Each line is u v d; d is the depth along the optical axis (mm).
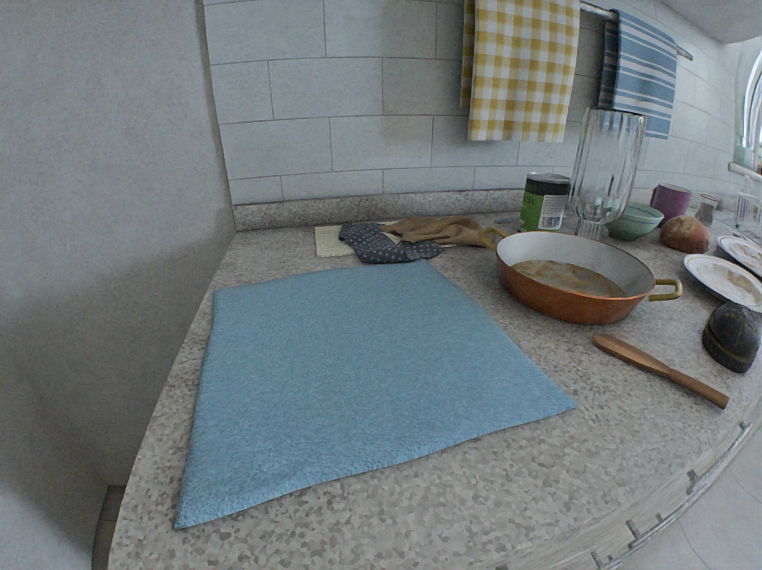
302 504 191
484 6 456
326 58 526
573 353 306
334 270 464
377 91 567
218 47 485
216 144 569
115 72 470
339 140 599
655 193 674
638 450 205
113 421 850
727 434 206
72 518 735
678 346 301
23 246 569
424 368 292
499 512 182
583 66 593
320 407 255
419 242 528
